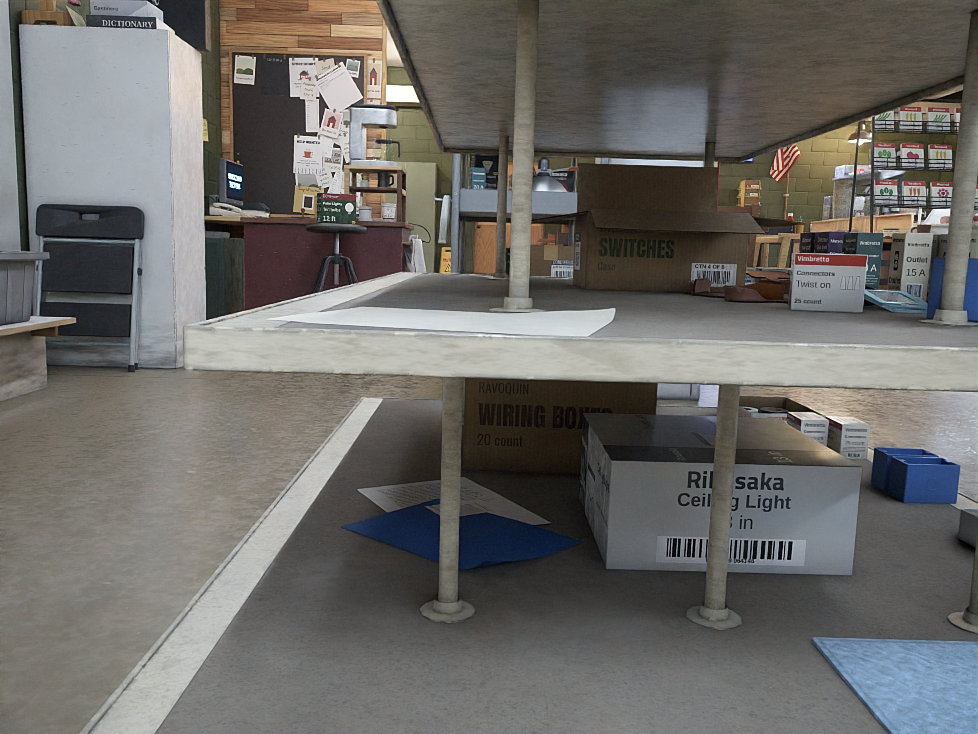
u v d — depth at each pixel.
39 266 3.690
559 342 0.644
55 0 3.655
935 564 1.193
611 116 1.650
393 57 12.313
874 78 1.244
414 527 1.275
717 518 0.966
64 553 1.547
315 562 1.129
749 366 0.648
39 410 2.822
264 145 6.445
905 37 1.014
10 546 1.574
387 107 4.986
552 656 0.886
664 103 1.494
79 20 3.699
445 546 0.967
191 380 3.528
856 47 1.067
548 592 1.053
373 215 6.544
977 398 3.674
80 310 3.684
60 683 1.095
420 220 12.787
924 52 1.083
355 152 5.017
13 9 3.602
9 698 1.056
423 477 1.566
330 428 2.676
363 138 5.074
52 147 3.694
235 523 1.739
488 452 1.618
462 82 1.361
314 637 0.913
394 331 0.644
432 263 12.878
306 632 0.924
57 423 2.631
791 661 0.891
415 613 0.980
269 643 0.896
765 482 1.121
